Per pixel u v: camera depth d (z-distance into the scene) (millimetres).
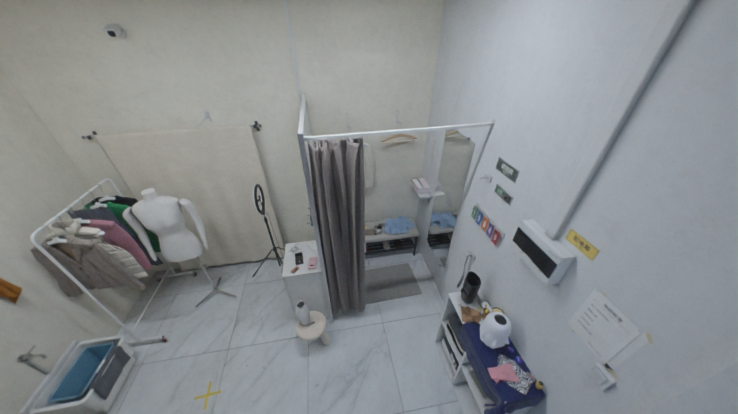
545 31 1319
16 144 2092
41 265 2166
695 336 889
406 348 2599
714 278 829
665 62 885
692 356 903
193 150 2560
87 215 2272
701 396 863
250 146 2625
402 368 2451
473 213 2111
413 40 2395
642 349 1050
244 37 2181
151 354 2608
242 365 2503
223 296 3138
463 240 2395
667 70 882
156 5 1986
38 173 2221
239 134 2539
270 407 2227
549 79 1325
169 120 2452
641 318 1040
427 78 2608
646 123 953
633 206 1022
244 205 3017
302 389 2330
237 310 2981
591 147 1122
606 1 1038
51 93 2195
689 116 842
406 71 2538
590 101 1138
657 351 1001
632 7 958
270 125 2624
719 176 794
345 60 2398
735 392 788
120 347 2318
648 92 938
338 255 2251
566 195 1264
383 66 2479
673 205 904
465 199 2277
